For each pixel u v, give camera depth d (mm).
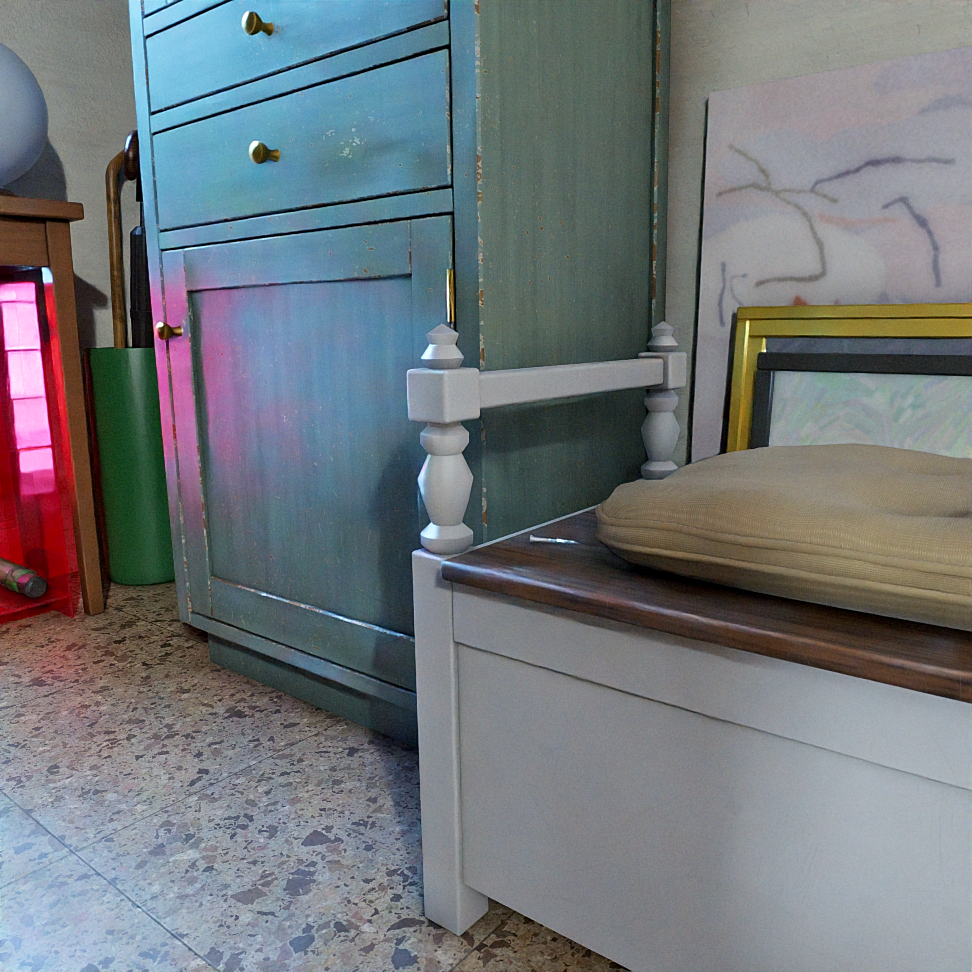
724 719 508
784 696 481
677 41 1029
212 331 1078
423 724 680
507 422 852
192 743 1031
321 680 1113
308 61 883
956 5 838
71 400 1420
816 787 483
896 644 442
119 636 1396
